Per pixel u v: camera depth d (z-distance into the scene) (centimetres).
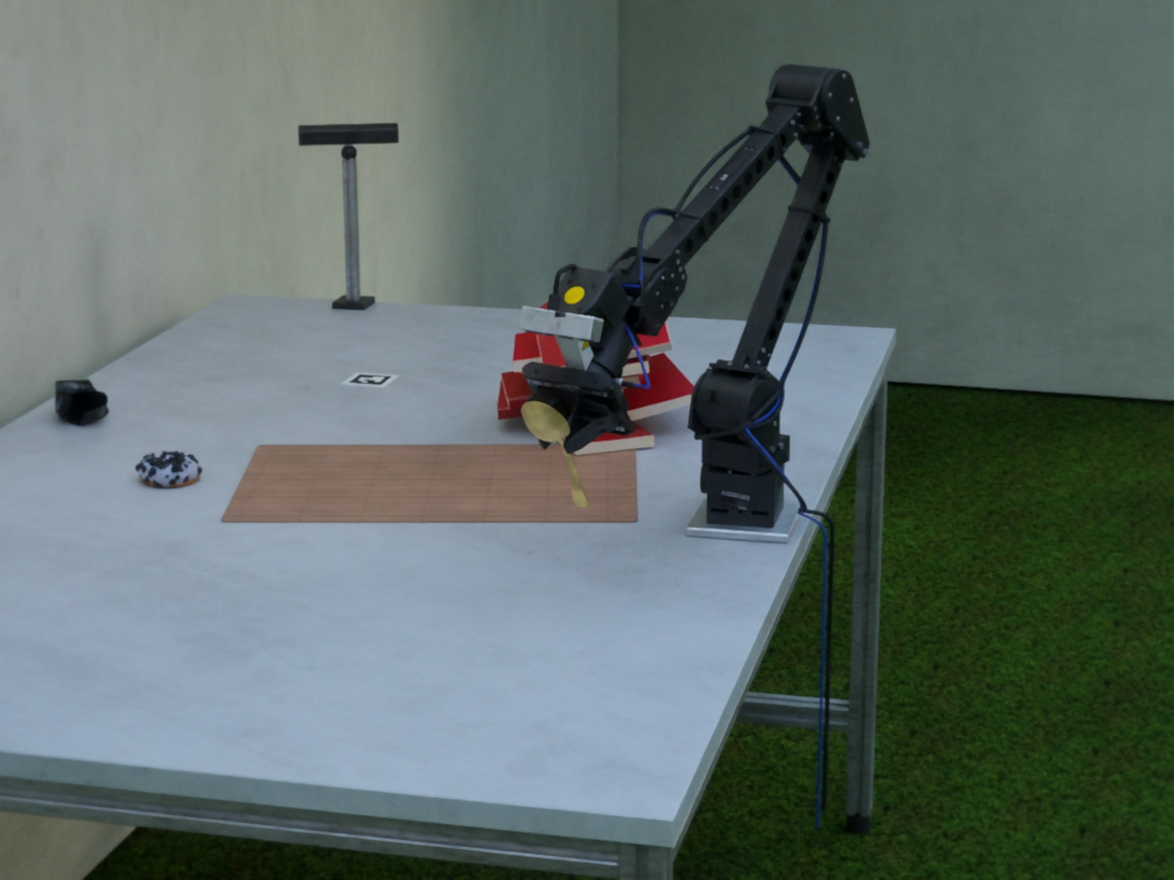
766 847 404.9
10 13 347.0
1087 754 441.4
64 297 370.4
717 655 249.1
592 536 286.7
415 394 349.7
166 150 402.1
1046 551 553.0
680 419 336.2
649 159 697.5
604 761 223.1
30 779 226.1
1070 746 445.0
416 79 522.5
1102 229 666.8
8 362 354.5
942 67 666.4
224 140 425.1
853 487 601.3
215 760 223.6
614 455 318.4
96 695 239.0
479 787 217.6
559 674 244.1
